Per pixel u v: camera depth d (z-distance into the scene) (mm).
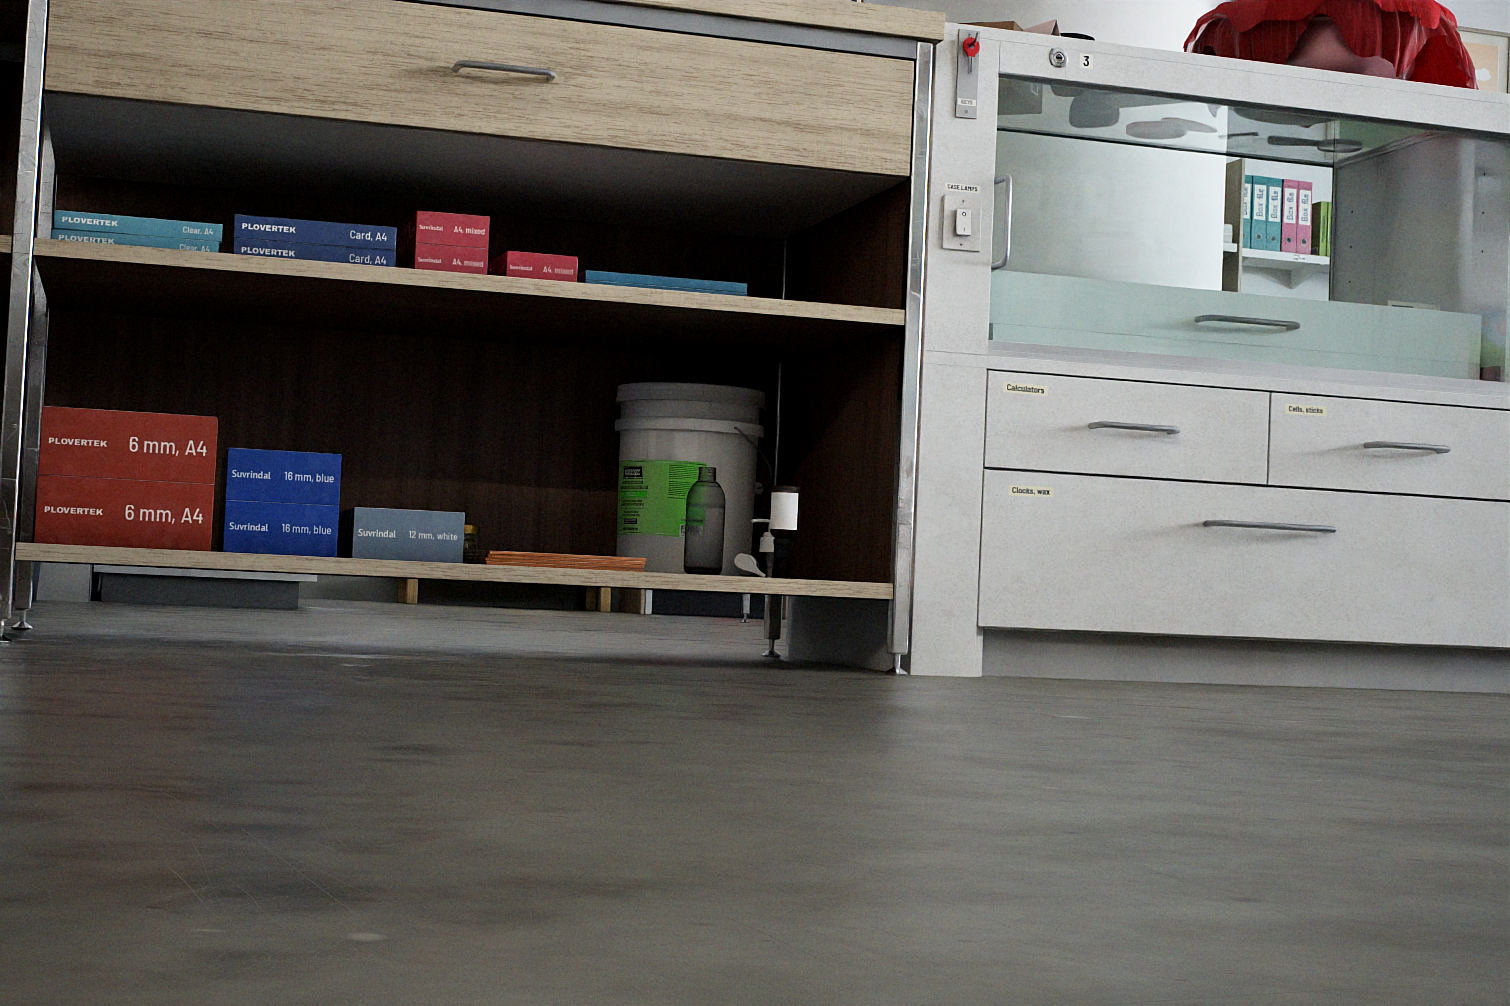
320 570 2861
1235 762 1607
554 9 2967
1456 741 2017
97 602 5820
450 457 3537
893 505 3104
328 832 925
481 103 2936
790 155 3057
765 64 3050
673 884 813
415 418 3523
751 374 3684
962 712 2153
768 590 3032
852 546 3284
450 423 3539
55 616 4202
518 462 3568
